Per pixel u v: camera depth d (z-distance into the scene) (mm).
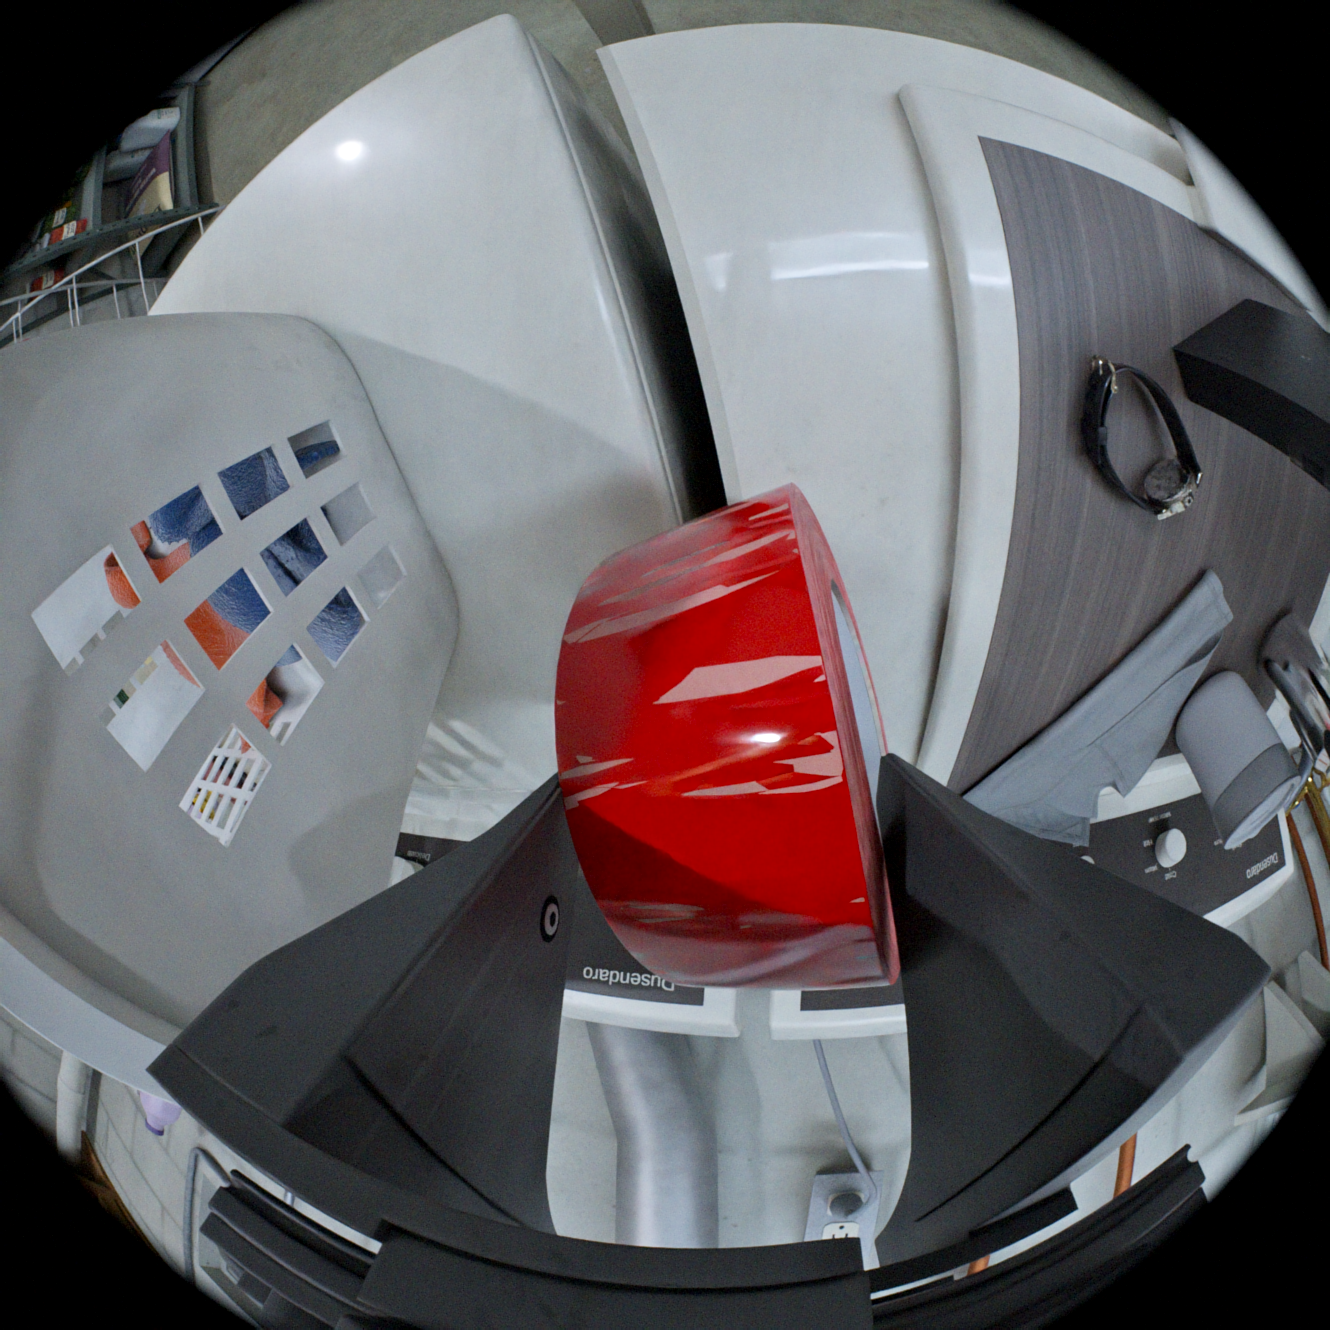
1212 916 176
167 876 69
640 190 247
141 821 66
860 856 57
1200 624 156
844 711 68
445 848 454
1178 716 208
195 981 64
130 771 66
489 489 217
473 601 268
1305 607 99
